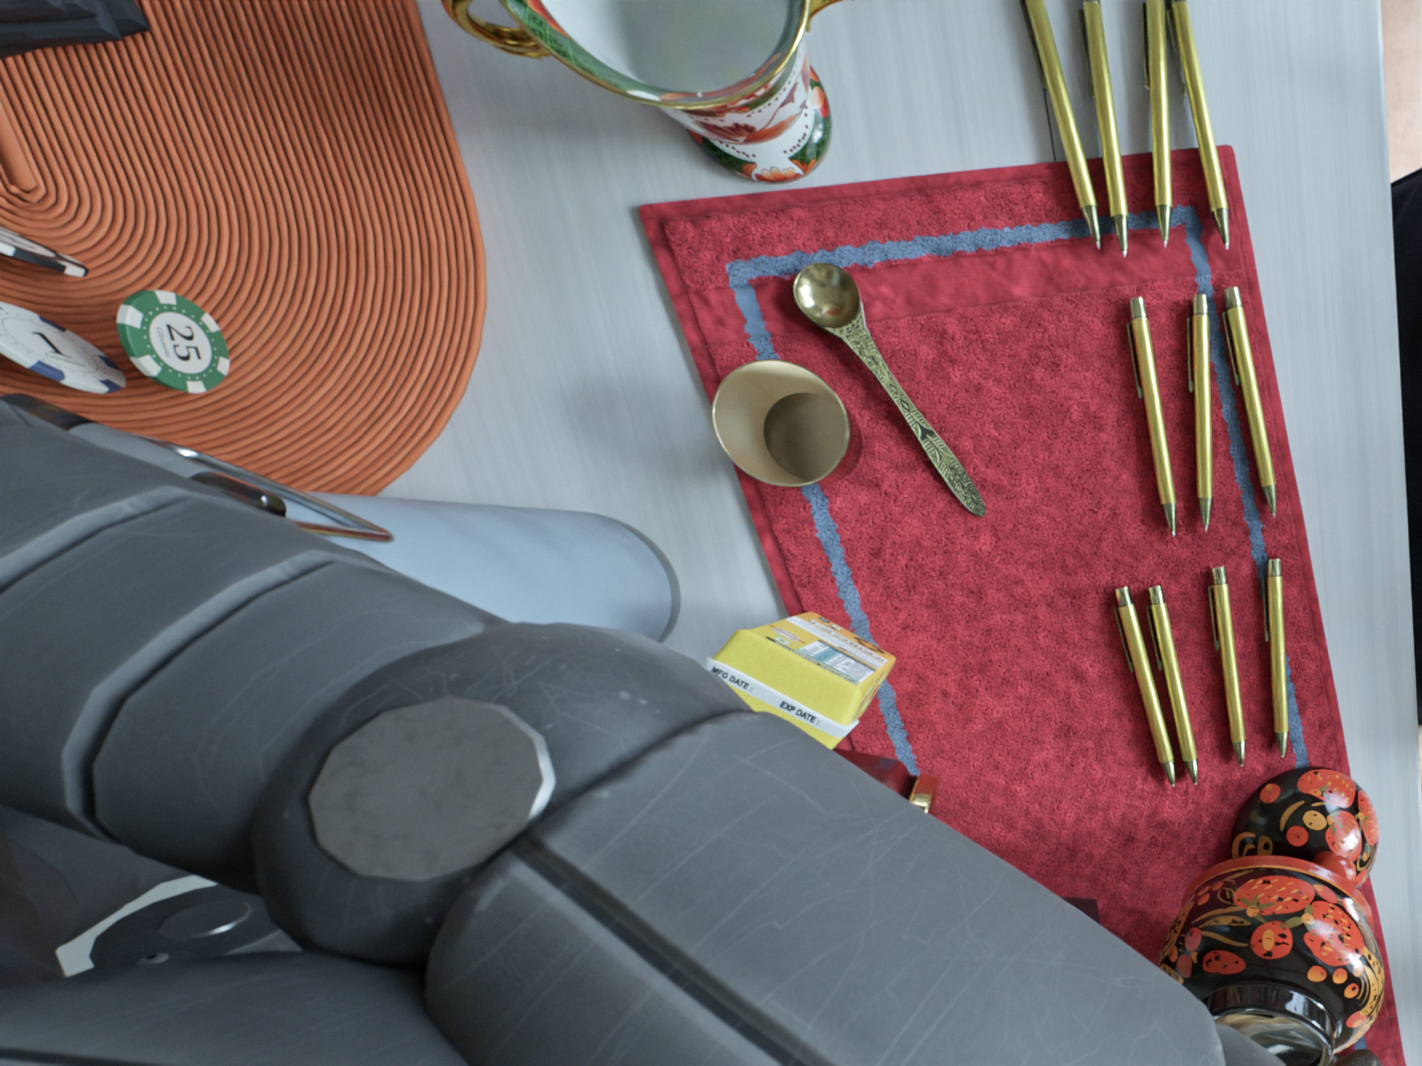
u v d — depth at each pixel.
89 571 0.050
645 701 0.059
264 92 0.318
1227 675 0.485
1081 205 0.411
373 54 0.325
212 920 0.113
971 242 0.408
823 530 0.414
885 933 0.054
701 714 0.063
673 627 0.398
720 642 0.414
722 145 0.363
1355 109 0.453
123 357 0.322
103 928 0.318
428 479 0.367
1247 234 0.446
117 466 0.054
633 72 0.317
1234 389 0.461
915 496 0.424
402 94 0.330
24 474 0.051
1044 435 0.436
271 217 0.326
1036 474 0.439
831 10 0.375
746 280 0.383
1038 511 0.443
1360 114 0.454
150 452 0.174
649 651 0.065
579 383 0.376
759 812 0.057
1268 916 0.418
